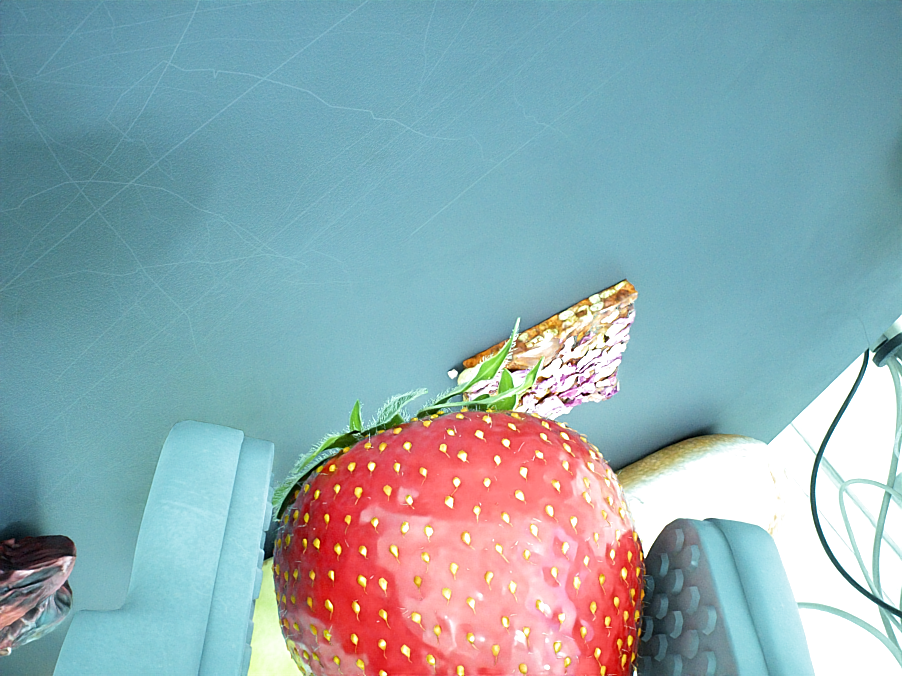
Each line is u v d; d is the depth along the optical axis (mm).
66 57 147
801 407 585
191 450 99
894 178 370
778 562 109
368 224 221
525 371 305
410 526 101
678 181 281
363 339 258
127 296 197
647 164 265
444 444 106
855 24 264
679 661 108
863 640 2303
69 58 147
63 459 228
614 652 104
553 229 265
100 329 200
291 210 203
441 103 202
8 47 140
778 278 387
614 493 112
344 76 182
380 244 229
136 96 160
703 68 242
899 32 281
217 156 180
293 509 112
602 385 350
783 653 99
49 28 142
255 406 256
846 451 2506
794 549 2416
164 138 170
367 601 101
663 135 257
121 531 269
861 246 411
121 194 175
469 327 284
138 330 207
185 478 95
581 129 235
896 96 314
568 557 102
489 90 207
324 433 287
